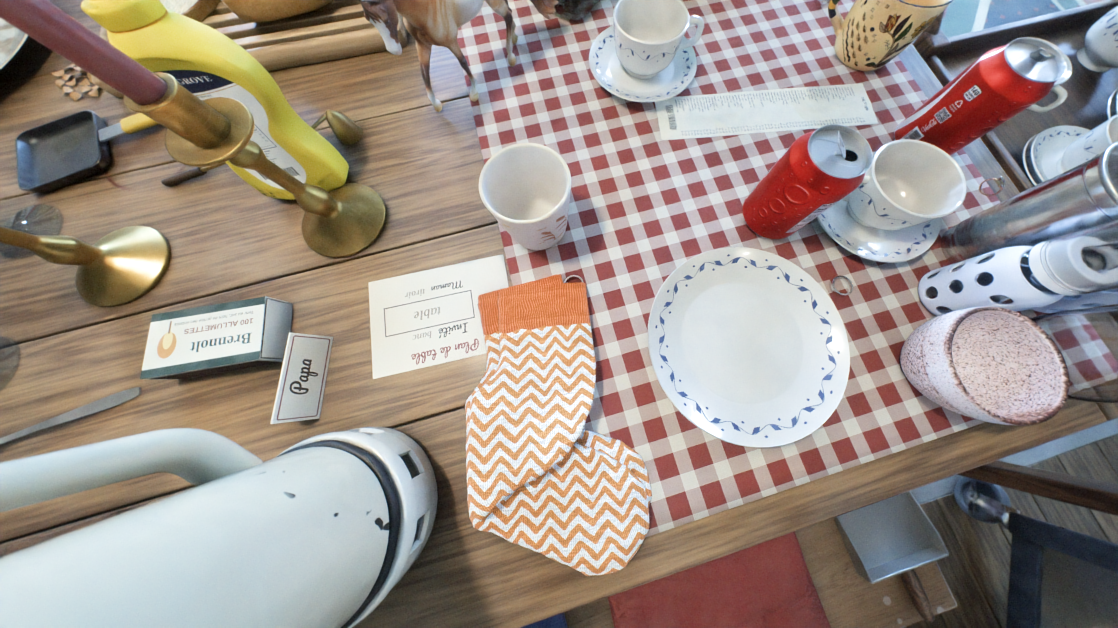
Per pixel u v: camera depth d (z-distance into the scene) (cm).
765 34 44.1
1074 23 53.3
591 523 27.2
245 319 30.5
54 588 10.7
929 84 42.0
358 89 41.5
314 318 33.5
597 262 35.2
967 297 29.5
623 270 34.9
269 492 17.7
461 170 38.3
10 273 34.8
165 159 38.7
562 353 30.9
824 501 29.2
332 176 35.3
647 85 40.6
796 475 29.6
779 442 28.6
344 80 41.9
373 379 31.9
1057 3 149.2
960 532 93.2
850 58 41.3
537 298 32.4
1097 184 24.1
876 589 52.2
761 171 38.3
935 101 34.2
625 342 32.9
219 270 34.9
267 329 30.7
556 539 26.9
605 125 40.0
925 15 34.9
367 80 41.9
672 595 49.8
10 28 43.1
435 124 40.1
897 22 36.0
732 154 38.9
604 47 41.7
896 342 32.9
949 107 32.8
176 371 29.2
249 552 15.0
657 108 40.6
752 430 29.2
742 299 33.2
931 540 53.3
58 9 16.2
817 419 29.1
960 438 30.6
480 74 42.1
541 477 27.5
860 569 51.7
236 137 23.2
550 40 43.7
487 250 35.6
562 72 42.2
